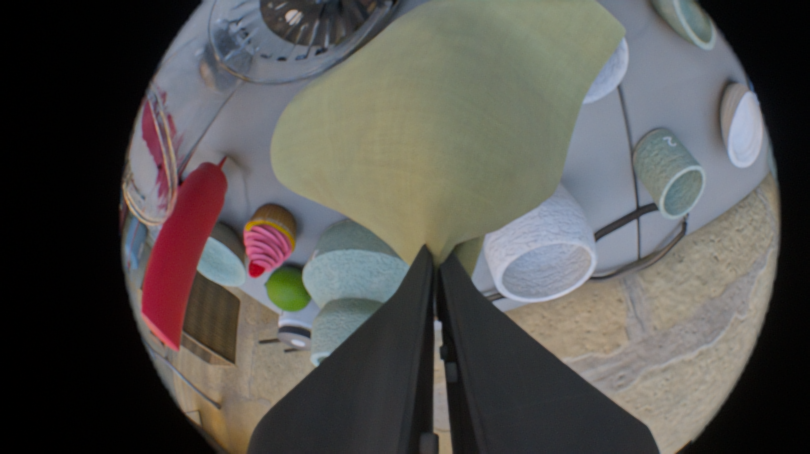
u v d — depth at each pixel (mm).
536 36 140
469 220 81
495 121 97
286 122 133
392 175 99
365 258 291
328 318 264
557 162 137
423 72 98
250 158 265
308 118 126
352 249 290
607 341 395
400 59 102
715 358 262
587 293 459
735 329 258
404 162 94
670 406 270
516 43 140
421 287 65
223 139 242
